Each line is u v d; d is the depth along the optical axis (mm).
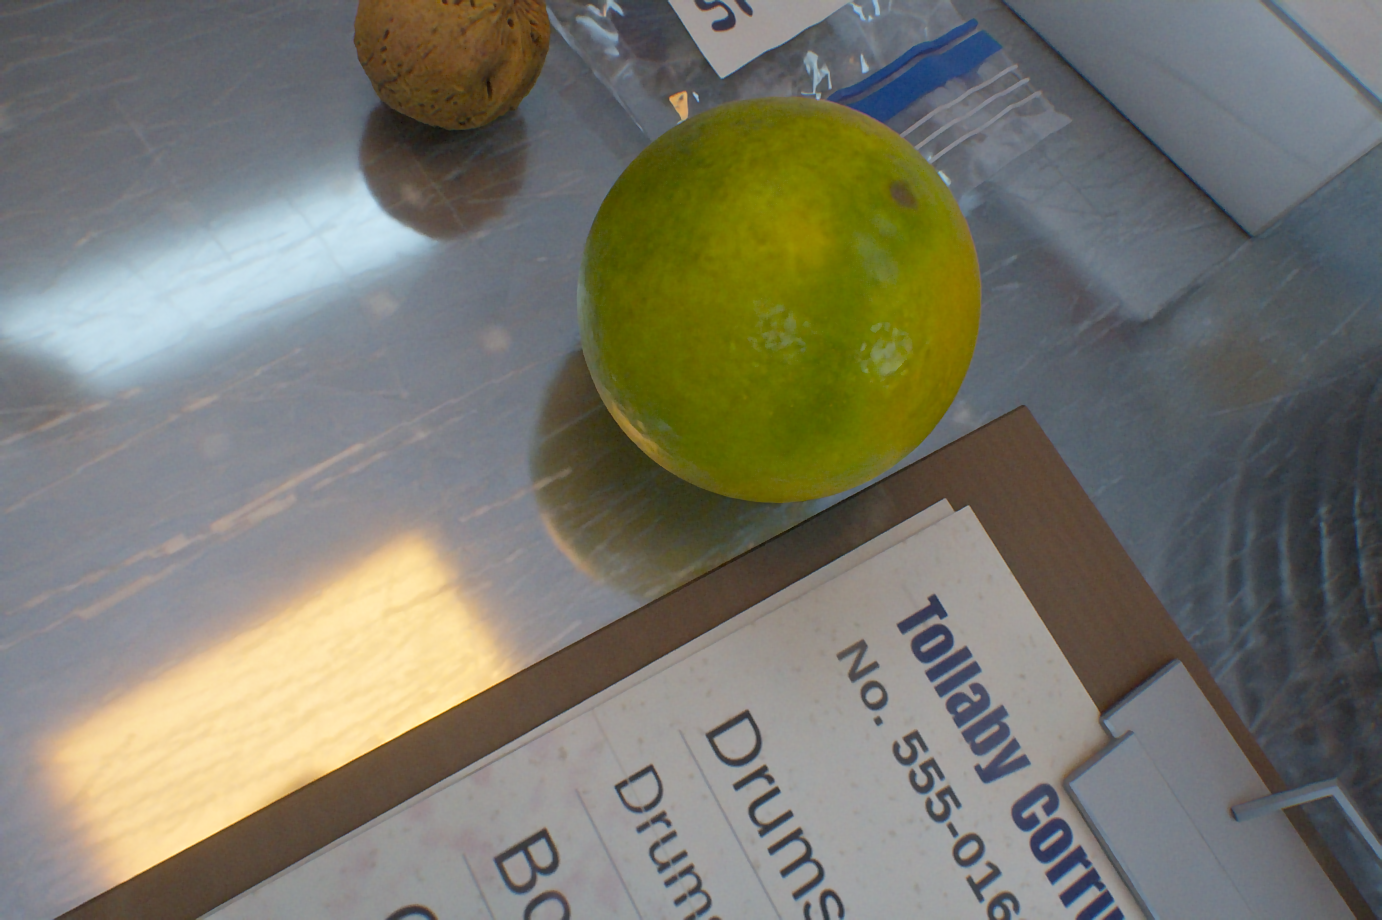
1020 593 202
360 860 149
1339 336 271
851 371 144
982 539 205
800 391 144
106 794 146
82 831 143
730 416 148
